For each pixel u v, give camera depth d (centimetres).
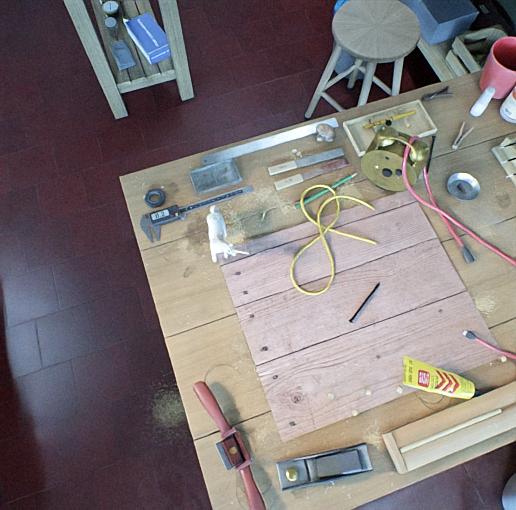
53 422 159.2
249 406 79.6
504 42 101.1
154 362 167.2
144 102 213.6
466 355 82.7
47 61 223.4
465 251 89.7
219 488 74.7
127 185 96.9
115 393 163.0
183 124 208.6
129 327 172.2
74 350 168.9
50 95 215.2
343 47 158.6
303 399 79.8
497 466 153.7
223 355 83.0
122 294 177.3
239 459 75.2
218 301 87.0
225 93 215.6
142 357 167.9
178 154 202.3
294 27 232.0
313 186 95.6
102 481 152.1
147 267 89.7
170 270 89.4
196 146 204.0
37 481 152.1
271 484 74.9
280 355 82.7
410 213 93.9
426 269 89.1
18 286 178.6
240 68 221.5
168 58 197.7
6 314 174.2
